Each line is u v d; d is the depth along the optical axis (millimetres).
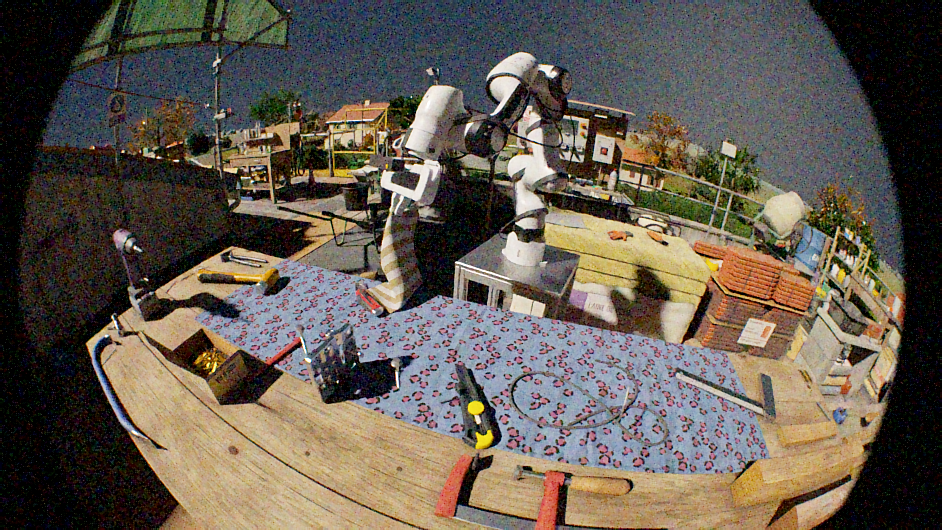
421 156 646
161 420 337
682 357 604
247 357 528
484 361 592
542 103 900
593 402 503
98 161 1119
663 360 597
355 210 2967
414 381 535
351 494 334
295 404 454
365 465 379
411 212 726
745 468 318
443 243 3289
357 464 378
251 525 252
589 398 511
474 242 3366
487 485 367
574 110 3056
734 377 527
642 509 310
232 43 2009
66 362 777
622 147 3068
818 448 266
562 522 311
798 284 1234
